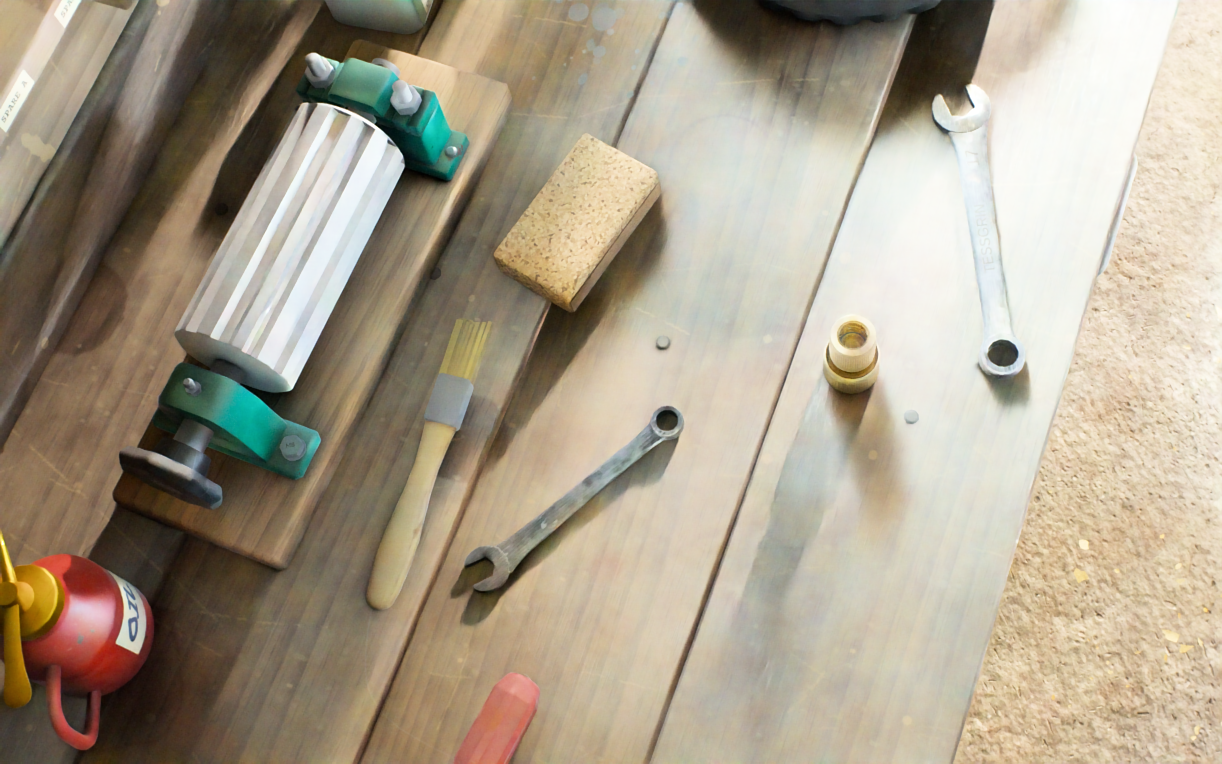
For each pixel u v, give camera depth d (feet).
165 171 3.709
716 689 3.090
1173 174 6.510
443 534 3.282
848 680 3.064
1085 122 3.448
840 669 3.074
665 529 3.226
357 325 3.388
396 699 3.166
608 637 3.157
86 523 3.397
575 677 3.136
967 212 3.381
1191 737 5.680
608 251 3.413
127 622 3.142
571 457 3.311
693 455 3.278
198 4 3.699
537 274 3.375
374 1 3.644
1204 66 6.676
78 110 3.393
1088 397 6.201
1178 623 5.837
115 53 3.487
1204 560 5.910
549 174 3.573
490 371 3.408
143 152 3.660
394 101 3.306
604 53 3.672
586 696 3.119
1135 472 6.066
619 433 3.317
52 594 2.975
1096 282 6.376
